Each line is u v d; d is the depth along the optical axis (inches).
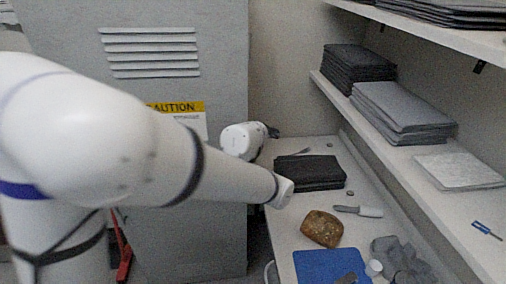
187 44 31.76
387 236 40.30
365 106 37.34
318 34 51.65
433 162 28.12
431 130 31.13
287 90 58.42
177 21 30.03
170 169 11.48
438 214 23.44
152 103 35.86
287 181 29.70
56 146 8.36
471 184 25.59
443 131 31.65
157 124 11.06
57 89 9.55
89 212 15.16
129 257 70.94
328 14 49.56
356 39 53.35
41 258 14.04
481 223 22.71
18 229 13.49
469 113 31.69
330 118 64.94
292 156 53.67
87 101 9.05
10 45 45.14
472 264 20.13
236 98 37.25
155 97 35.40
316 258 38.89
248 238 81.77
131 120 9.61
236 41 32.36
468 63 31.38
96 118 8.84
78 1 27.48
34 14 27.61
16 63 11.69
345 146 63.27
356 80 41.78
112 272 71.50
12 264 72.29
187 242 57.27
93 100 9.16
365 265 38.15
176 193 12.68
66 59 30.83
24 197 12.66
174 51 32.05
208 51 32.63
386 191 48.22
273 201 28.46
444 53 34.66
